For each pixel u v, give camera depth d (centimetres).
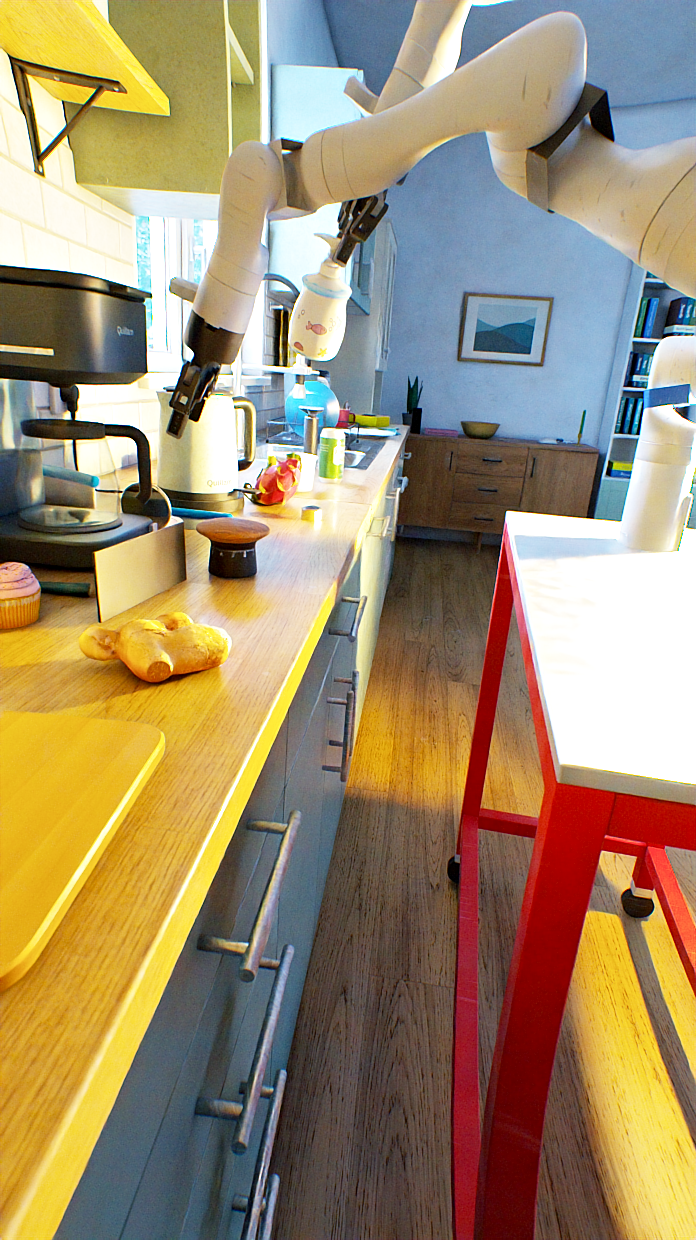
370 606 209.0
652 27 355.0
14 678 55.5
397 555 468.3
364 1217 102.7
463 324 472.1
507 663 299.4
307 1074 118.9
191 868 36.2
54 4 97.0
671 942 153.4
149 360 201.2
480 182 445.3
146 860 36.5
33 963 29.7
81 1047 26.6
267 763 63.3
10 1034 27.1
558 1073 122.9
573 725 51.8
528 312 465.5
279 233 270.8
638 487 110.6
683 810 46.0
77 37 102.6
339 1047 123.8
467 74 67.8
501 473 462.8
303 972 120.2
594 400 479.0
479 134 437.5
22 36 106.8
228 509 123.0
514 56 65.5
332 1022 128.4
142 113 124.9
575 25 64.2
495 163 71.8
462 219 453.2
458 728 240.0
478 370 482.0
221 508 121.9
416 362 485.3
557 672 61.3
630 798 46.5
